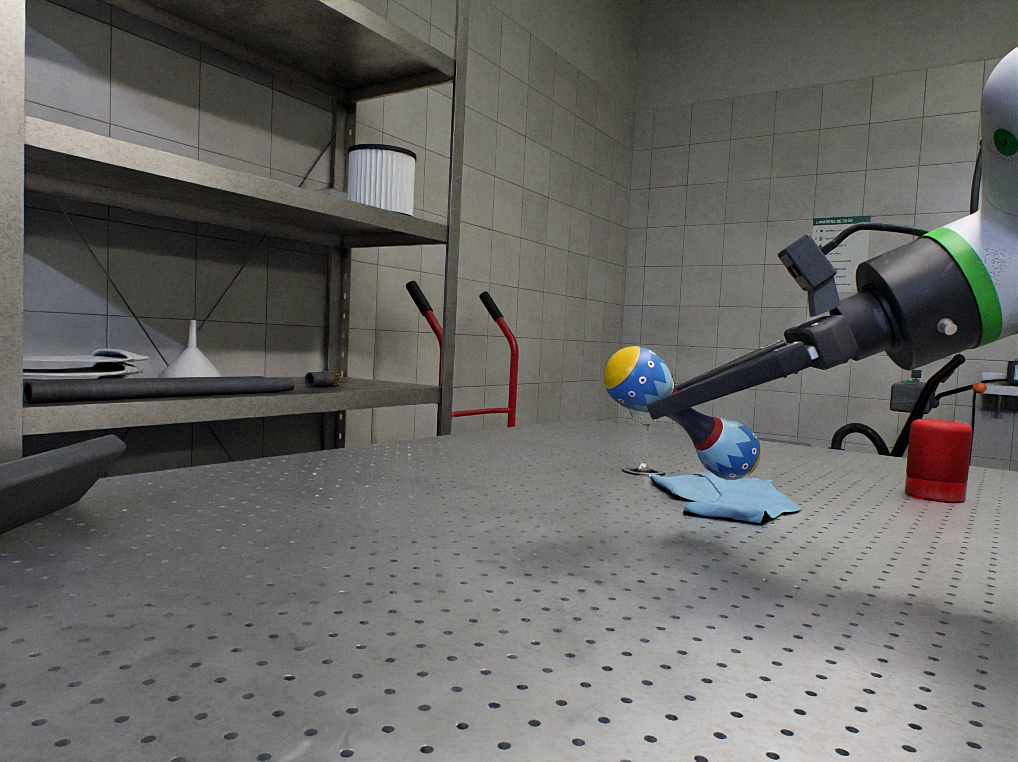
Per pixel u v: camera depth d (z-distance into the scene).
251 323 1.593
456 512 0.741
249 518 0.679
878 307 0.569
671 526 0.726
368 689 0.364
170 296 1.427
